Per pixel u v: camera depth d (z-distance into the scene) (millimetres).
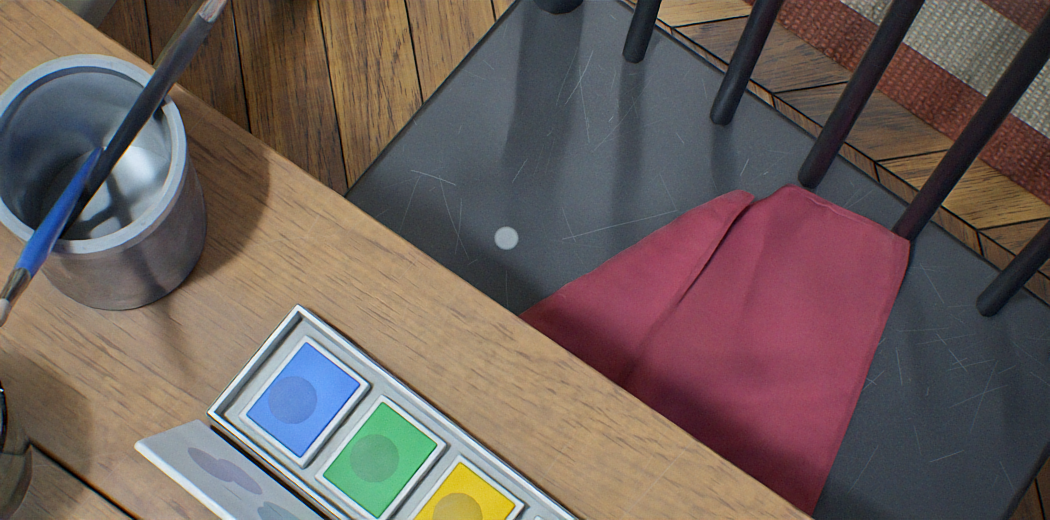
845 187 1212
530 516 855
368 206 1201
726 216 1183
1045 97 1712
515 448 867
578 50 1230
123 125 808
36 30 910
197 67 1705
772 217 1196
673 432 870
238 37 1713
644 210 1205
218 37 1712
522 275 1193
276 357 870
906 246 1185
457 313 881
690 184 1210
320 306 880
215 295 880
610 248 1198
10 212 789
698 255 1179
